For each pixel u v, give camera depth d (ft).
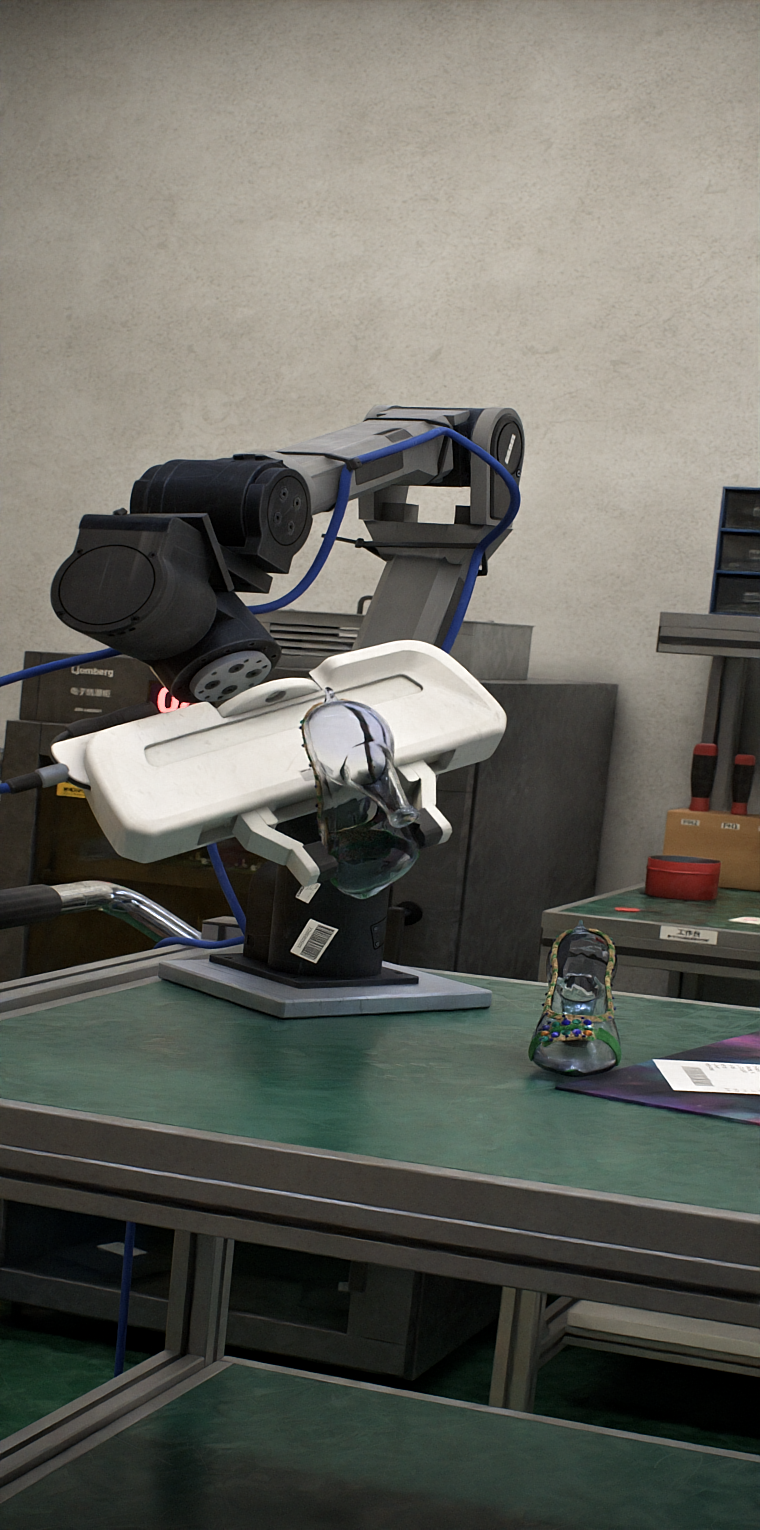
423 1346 8.659
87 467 10.784
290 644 8.946
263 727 3.403
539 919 9.253
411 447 4.050
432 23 9.993
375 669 3.498
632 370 9.758
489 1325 9.802
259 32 10.311
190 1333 4.763
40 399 10.858
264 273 10.377
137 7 10.538
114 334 10.687
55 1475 4.078
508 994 4.337
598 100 9.732
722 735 9.540
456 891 8.315
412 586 4.316
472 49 9.931
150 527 3.311
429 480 4.180
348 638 8.858
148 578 3.286
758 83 9.466
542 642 9.990
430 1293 8.648
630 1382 9.131
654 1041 3.914
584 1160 2.976
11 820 8.991
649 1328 8.236
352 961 4.114
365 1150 2.957
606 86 9.715
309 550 10.380
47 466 10.865
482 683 8.322
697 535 9.698
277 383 10.387
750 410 9.576
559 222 9.835
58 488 10.850
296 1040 3.717
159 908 4.771
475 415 4.278
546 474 9.933
